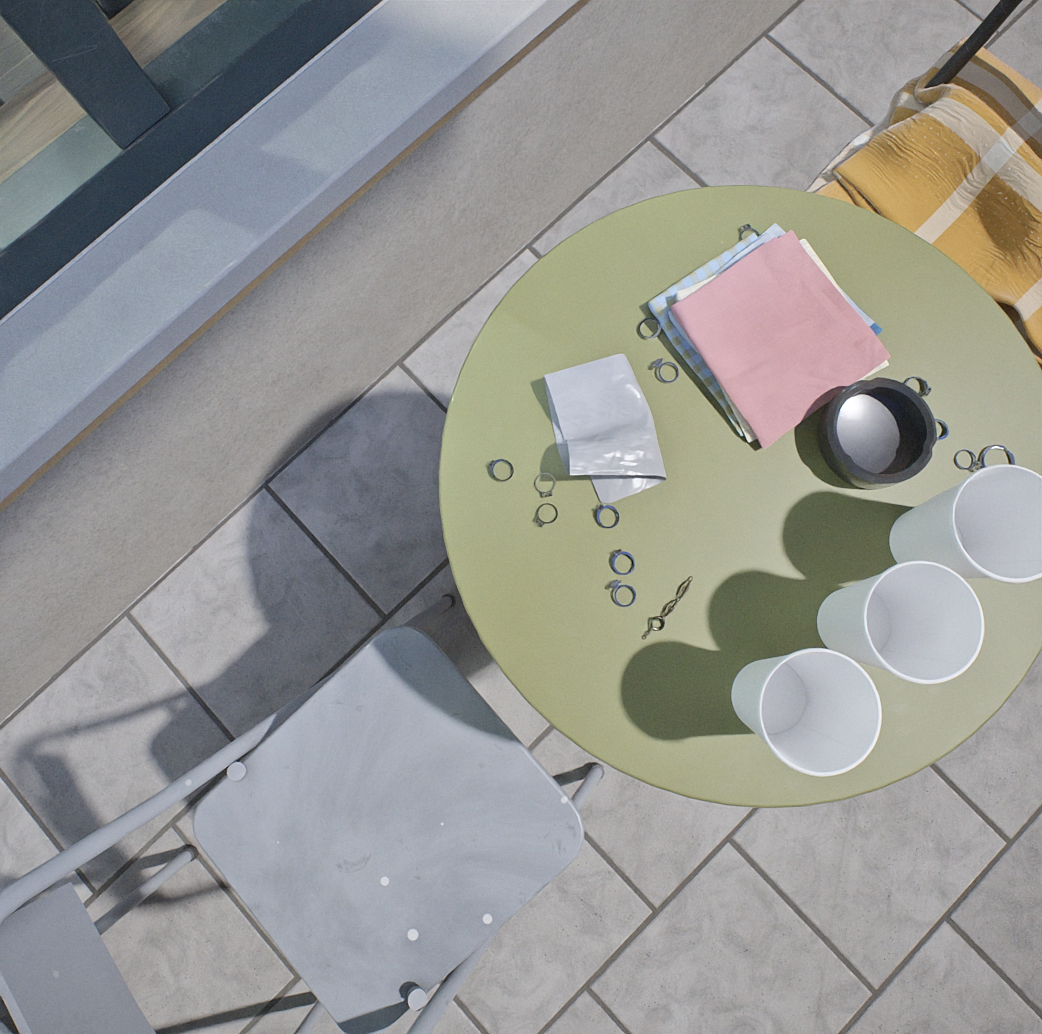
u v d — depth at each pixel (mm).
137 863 1324
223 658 1383
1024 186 920
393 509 1425
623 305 722
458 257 1337
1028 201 920
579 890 1302
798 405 692
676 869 1303
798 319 698
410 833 893
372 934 874
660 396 705
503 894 879
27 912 669
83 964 688
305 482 1438
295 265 998
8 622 1131
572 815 893
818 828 1310
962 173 961
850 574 673
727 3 1360
